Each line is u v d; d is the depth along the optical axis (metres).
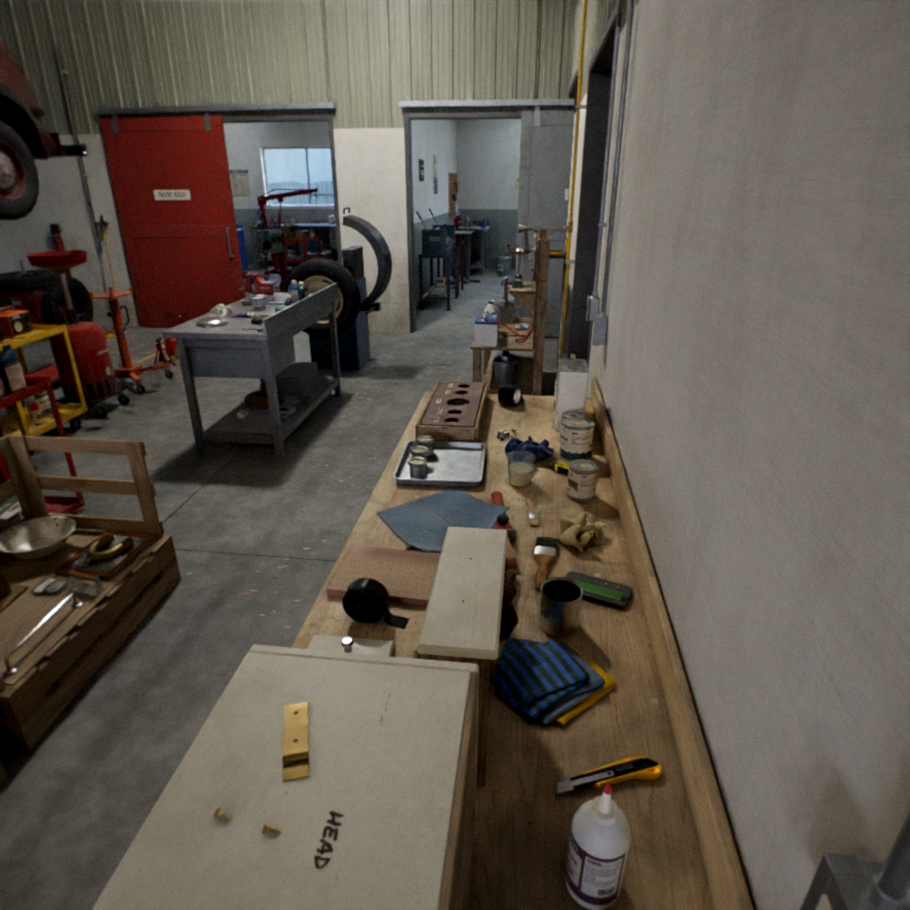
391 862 0.524
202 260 7.578
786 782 0.668
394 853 0.532
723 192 1.003
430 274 9.820
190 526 3.389
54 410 3.087
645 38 1.822
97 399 4.910
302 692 0.702
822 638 0.609
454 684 0.714
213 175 7.143
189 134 6.985
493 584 0.964
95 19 6.670
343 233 7.302
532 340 4.989
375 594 1.281
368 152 6.901
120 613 2.507
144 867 0.518
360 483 3.875
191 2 6.501
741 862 0.779
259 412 4.567
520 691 1.118
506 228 13.284
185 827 0.552
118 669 2.388
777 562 0.726
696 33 1.217
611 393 2.224
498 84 6.499
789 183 0.740
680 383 1.232
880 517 0.520
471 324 8.157
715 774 0.899
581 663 1.173
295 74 6.680
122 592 2.488
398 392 5.537
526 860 0.850
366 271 7.457
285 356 4.244
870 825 0.506
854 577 0.556
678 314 1.275
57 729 2.118
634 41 2.038
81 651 2.260
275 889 0.503
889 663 0.495
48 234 7.723
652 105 1.667
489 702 1.114
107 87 6.950
